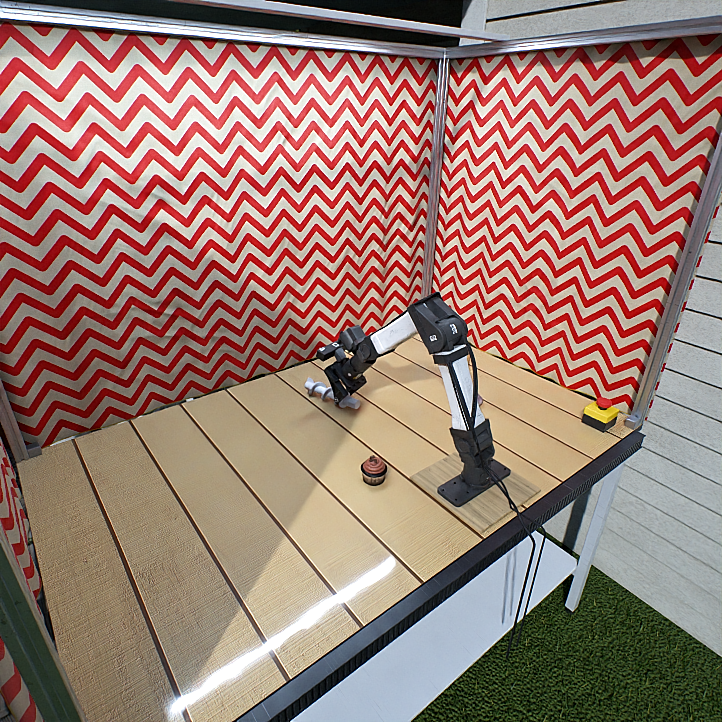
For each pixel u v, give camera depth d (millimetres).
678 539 1675
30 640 482
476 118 1607
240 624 865
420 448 1319
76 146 1113
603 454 1305
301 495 1156
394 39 3981
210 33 1161
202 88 1230
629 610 1826
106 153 1158
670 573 1737
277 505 1126
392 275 1886
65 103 1072
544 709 1524
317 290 1689
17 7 944
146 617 876
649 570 1796
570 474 1228
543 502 1144
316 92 1422
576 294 1504
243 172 1383
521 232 1597
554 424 1424
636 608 1836
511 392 1584
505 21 1688
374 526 1071
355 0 3647
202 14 4222
